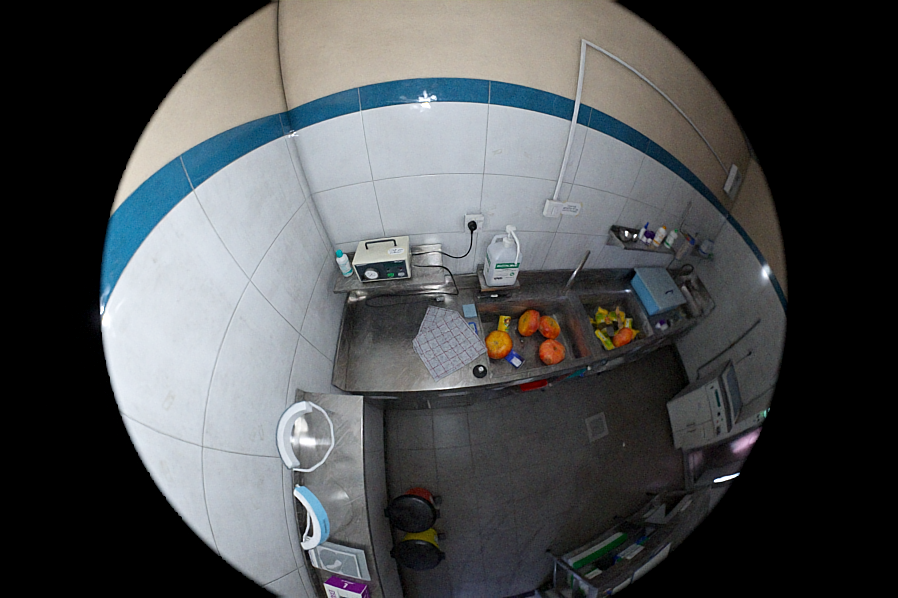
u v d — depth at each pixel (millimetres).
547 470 1224
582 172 718
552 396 1651
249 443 277
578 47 243
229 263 327
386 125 558
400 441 1455
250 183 358
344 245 973
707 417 609
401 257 832
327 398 584
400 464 1327
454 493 1169
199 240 221
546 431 1454
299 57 240
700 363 1173
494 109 531
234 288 347
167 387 105
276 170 460
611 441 1264
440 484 1223
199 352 214
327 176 675
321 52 258
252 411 333
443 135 615
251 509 154
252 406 340
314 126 494
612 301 1404
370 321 1170
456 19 229
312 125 488
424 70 405
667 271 1338
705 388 765
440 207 871
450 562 701
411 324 1158
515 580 468
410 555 581
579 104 460
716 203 584
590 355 999
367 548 265
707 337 1112
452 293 1269
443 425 1550
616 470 1053
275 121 368
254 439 300
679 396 1145
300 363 619
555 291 1294
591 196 817
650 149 522
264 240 463
